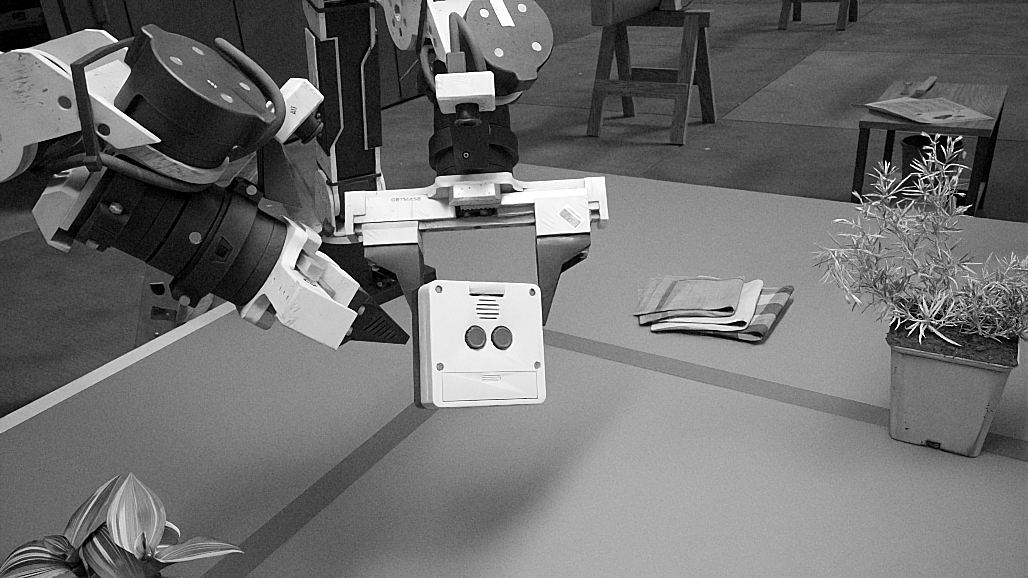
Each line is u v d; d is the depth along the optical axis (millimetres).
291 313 405
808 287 964
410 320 950
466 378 528
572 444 717
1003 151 4228
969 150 4279
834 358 819
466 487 674
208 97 395
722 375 802
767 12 9107
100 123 395
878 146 4444
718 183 4069
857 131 4726
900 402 677
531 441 725
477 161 553
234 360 891
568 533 618
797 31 7874
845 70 6193
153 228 431
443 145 576
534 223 592
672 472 675
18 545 648
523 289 558
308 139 473
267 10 4923
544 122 5377
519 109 5748
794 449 693
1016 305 639
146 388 849
